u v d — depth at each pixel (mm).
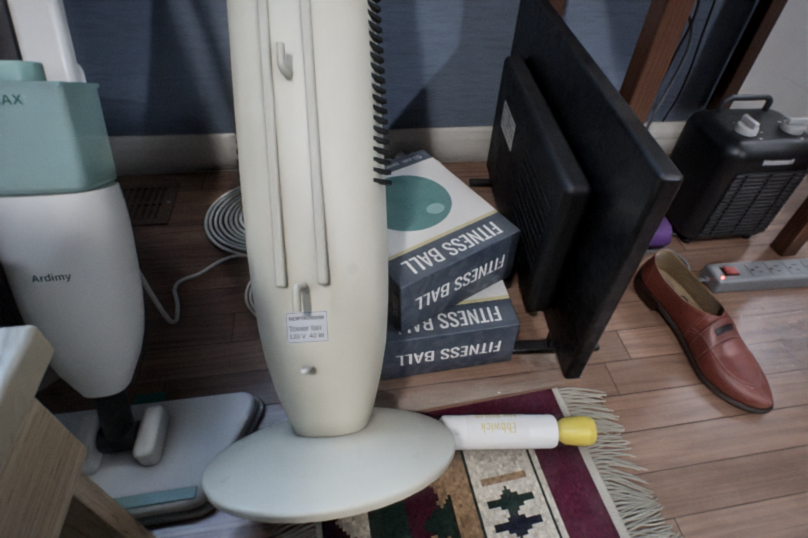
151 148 981
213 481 465
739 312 865
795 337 833
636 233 496
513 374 737
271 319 470
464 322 678
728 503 624
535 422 631
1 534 249
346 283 466
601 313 587
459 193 732
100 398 541
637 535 589
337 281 462
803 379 772
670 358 781
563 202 593
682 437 685
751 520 611
